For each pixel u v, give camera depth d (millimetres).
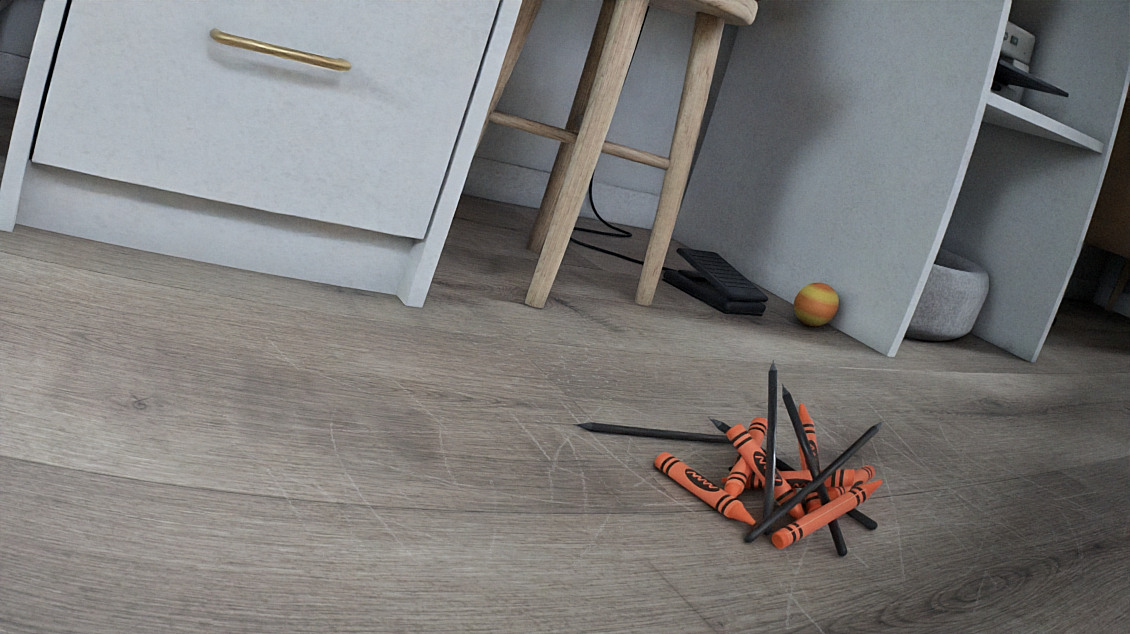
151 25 785
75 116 782
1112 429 888
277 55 783
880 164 1212
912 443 762
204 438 526
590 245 1383
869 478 608
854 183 1254
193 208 855
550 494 555
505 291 1032
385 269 914
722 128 1593
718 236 1526
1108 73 1204
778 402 830
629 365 861
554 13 1569
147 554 390
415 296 894
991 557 515
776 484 577
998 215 1381
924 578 482
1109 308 2082
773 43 1512
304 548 433
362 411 625
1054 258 1236
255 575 397
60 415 501
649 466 627
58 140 782
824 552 516
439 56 853
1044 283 1242
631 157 1106
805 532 517
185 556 398
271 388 626
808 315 1169
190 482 470
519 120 1126
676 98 1660
